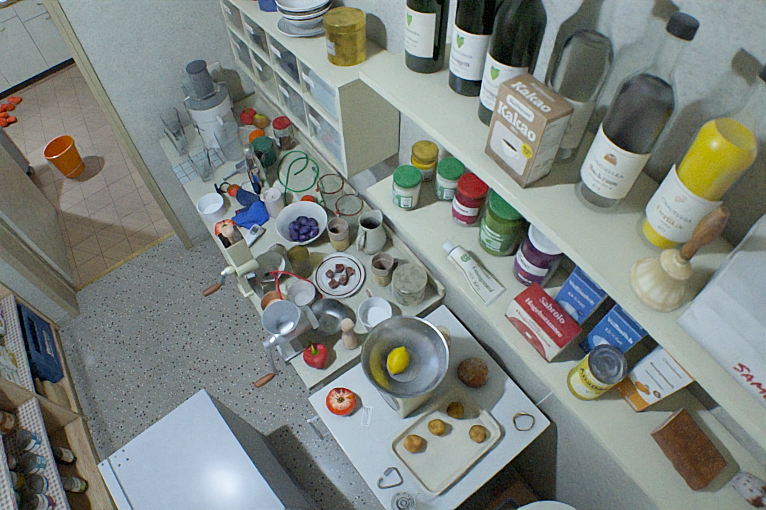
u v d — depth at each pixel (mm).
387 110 1155
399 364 1161
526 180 612
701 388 757
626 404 777
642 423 754
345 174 1249
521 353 843
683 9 469
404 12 942
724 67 465
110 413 2139
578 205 611
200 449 1283
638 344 845
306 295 1586
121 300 2529
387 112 1160
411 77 779
